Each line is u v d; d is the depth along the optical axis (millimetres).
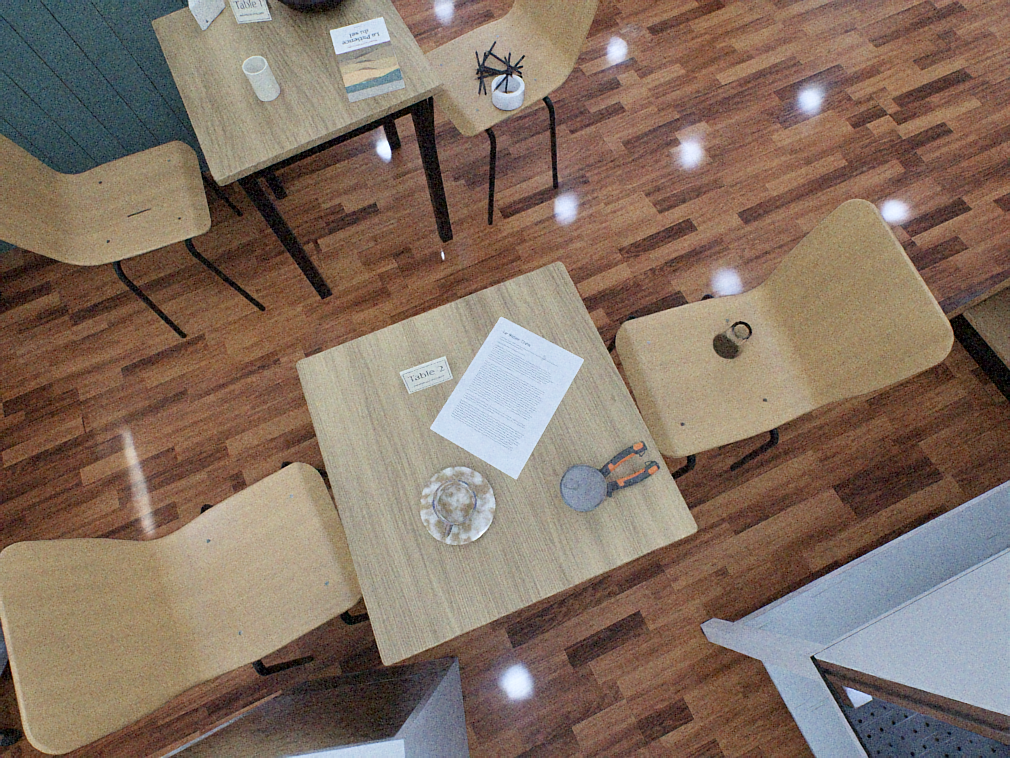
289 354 2011
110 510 1858
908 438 1792
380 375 1168
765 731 1549
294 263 2138
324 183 2257
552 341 1172
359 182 2249
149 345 2055
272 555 1341
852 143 2181
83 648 1046
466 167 2244
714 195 2136
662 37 2419
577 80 2364
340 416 1143
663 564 1707
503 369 1156
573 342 1168
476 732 1586
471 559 1036
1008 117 2182
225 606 1308
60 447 1942
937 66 2285
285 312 2069
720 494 1766
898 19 2380
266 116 1422
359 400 1152
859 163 2149
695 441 1376
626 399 1121
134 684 1096
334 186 2249
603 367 1146
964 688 670
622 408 1115
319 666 1666
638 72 2360
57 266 2194
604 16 2479
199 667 1244
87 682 1018
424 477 1091
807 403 1375
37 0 1573
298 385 1969
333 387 1165
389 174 2254
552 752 1560
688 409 1404
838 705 968
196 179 1757
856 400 1842
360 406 1147
